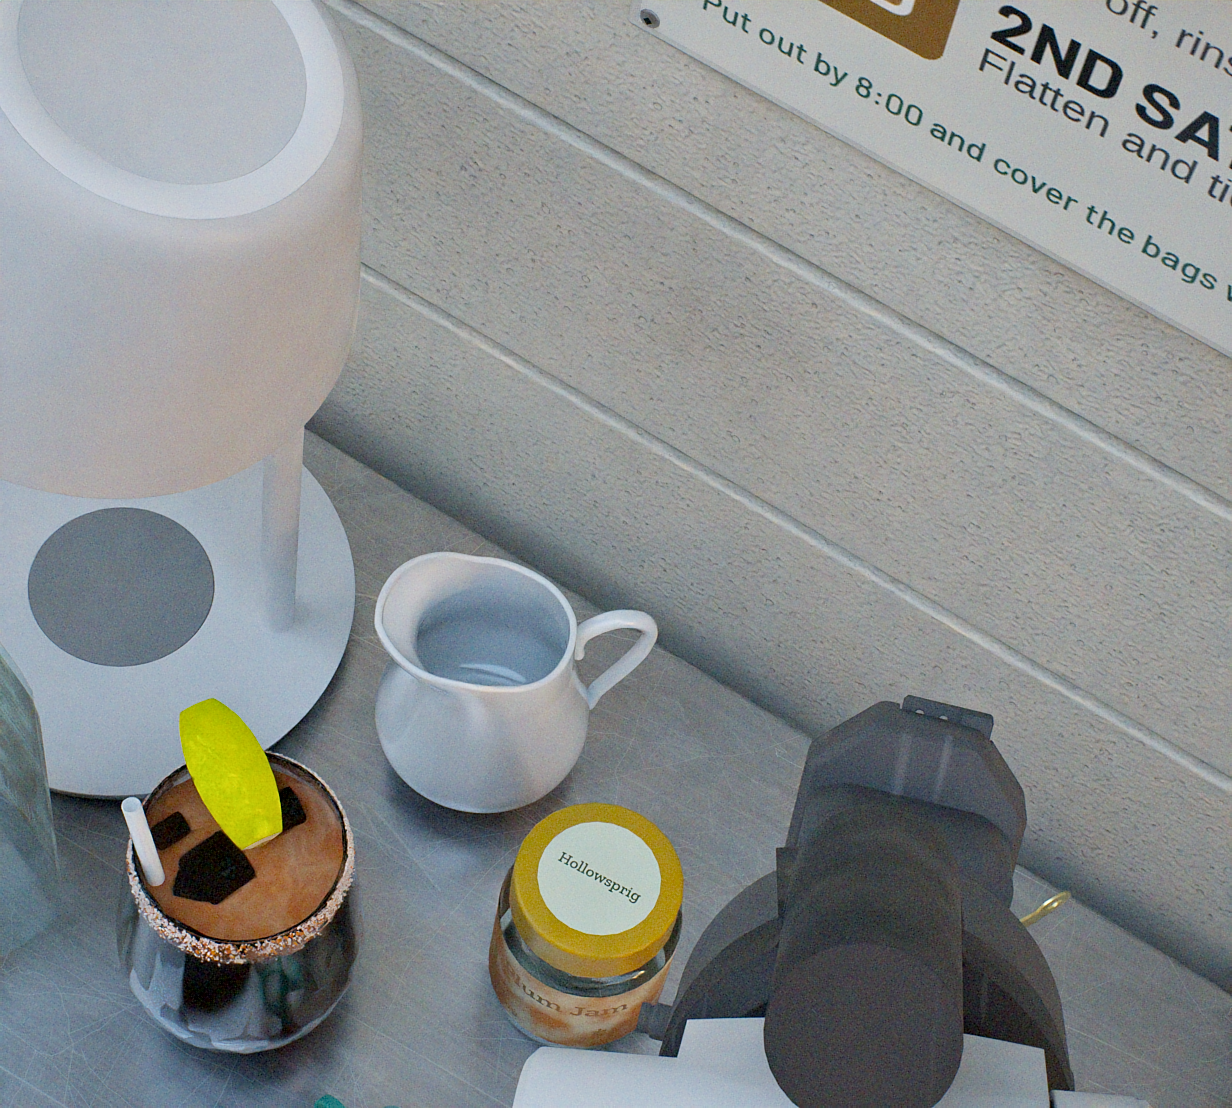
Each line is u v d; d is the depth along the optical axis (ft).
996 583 3.543
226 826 3.306
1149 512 3.268
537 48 3.282
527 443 3.932
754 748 3.878
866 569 3.698
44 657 3.778
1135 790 3.706
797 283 3.328
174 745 3.734
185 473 3.071
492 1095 3.590
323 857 3.359
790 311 3.375
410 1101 3.575
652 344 3.587
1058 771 3.777
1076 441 3.249
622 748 3.858
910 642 3.752
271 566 3.682
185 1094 3.551
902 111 2.983
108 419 2.968
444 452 4.079
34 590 3.826
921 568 3.612
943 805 2.288
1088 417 3.206
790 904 1.794
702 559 3.895
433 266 3.740
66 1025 3.581
